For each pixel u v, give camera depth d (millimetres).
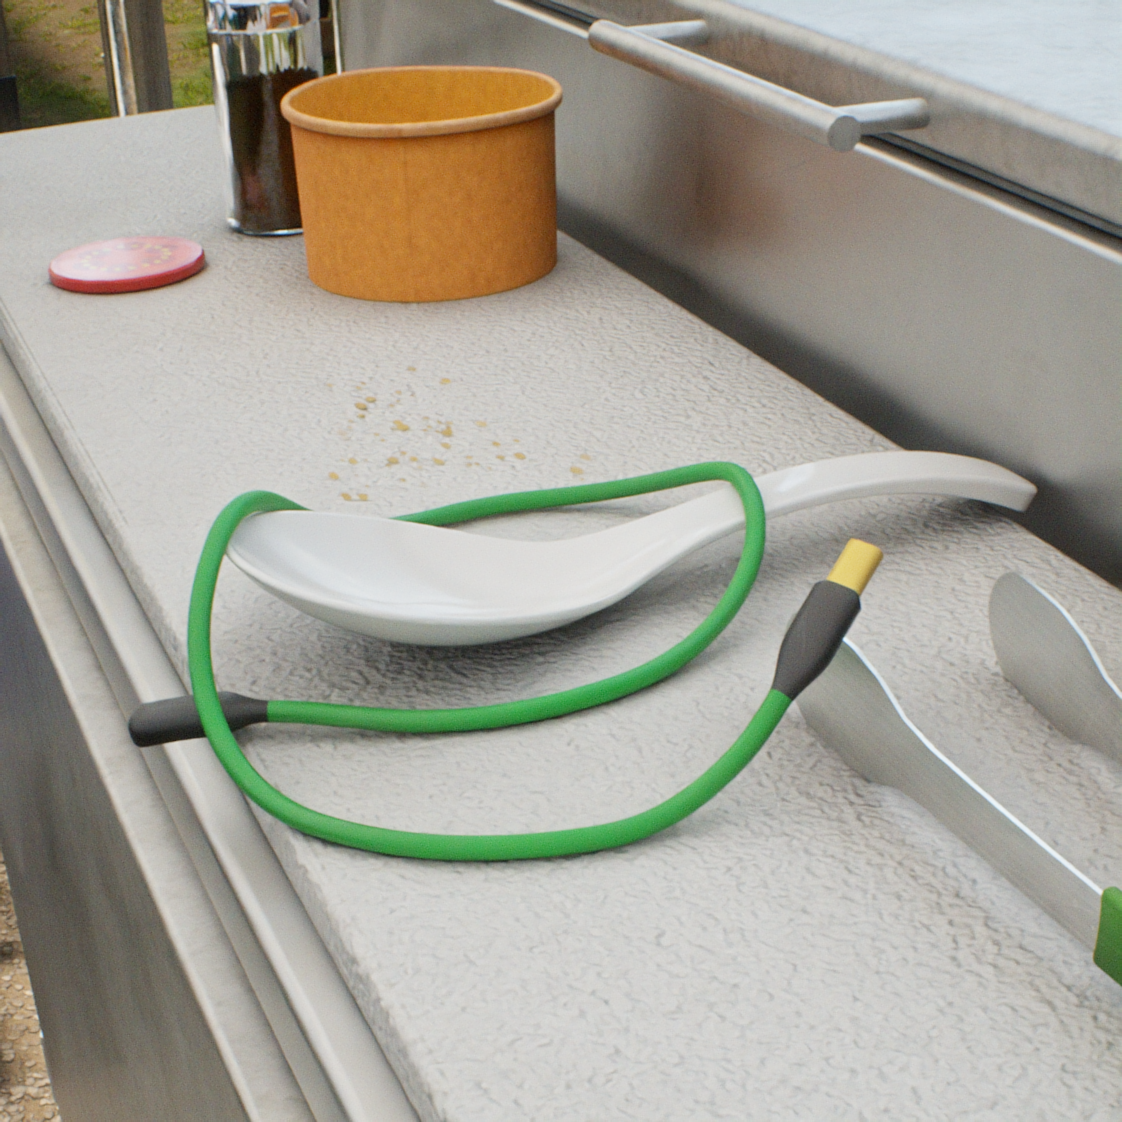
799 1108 382
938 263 644
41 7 6853
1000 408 630
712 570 587
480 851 455
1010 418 627
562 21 887
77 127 1128
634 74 824
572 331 777
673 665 528
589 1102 386
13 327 813
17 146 1094
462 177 791
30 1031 1879
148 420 710
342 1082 424
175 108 5327
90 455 684
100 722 636
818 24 700
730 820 470
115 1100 877
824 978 417
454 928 437
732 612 543
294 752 504
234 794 525
